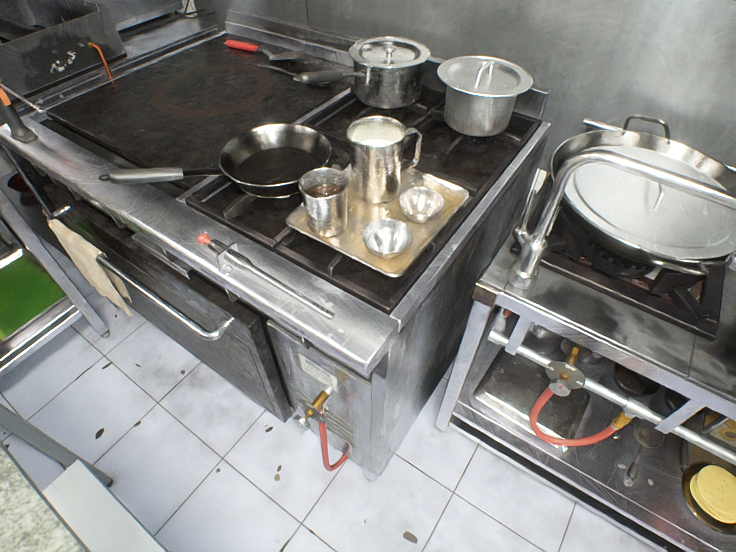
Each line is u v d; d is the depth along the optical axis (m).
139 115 1.065
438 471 1.327
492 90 0.875
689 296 0.774
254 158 0.876
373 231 0.693
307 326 0.639
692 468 1.118
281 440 1.390
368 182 0.740
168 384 1.519
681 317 0.749
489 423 1.228
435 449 1.374
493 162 0.984
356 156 0.714
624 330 0.750
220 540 1.193
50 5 1.391
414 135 0.990
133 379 1.531
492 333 0.946
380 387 0.764
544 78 1.082
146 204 0.824
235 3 1.511
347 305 0.661
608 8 0.906
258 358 0.968
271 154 0.886
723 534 1.020
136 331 1.671
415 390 1.041
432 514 1.244
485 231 0.910
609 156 0.585
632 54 0.935
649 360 0.714
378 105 1.015
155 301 0.963
